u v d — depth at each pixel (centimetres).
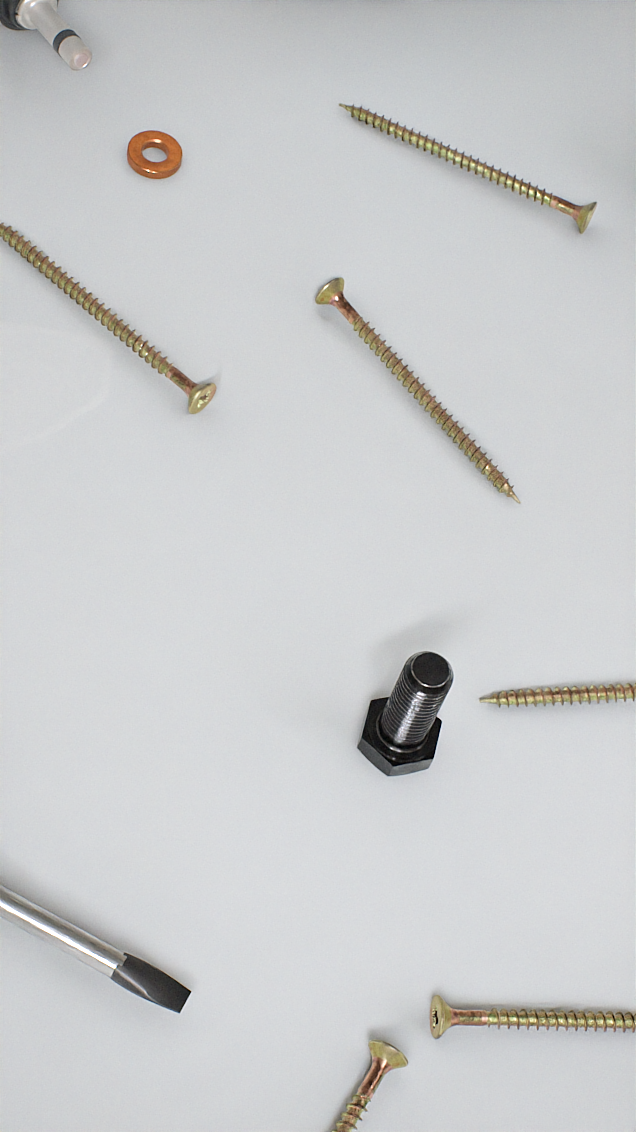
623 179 63.6
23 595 53.2
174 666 53.0
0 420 55.5
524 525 56.9
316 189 61.2
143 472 55.6
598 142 64.1
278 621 54.1
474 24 65.5
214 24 63.6
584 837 52.8
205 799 51.4
